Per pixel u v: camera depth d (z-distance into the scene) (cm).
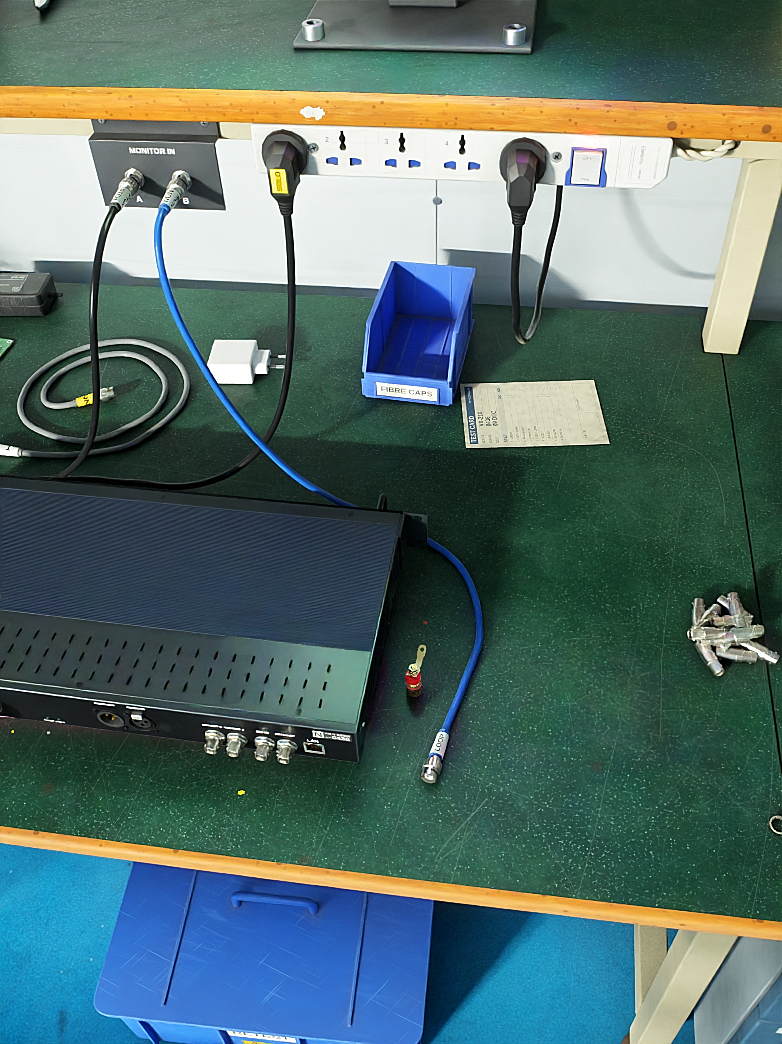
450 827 71.9
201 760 76.4
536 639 83.5
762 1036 97.7
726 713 77.8
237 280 126.6
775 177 94.6
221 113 71.9
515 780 74.4
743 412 103.0
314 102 70.3
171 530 85.5
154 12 83.8
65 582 81.7
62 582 81.8
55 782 75.4
